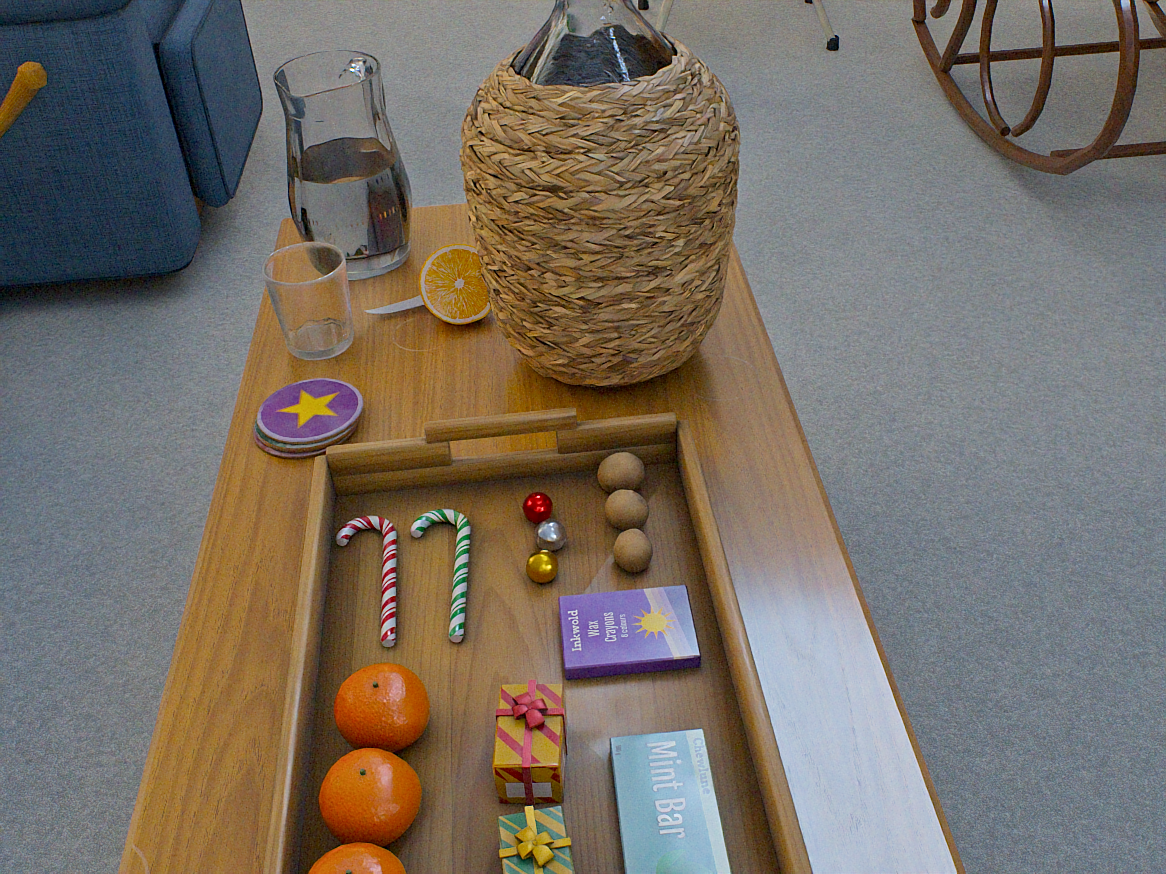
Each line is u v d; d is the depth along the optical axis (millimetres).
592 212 944
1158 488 1603
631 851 711
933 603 1462
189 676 864
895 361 1864
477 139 980
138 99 1885
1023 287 2011
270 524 990
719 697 812
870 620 874
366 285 1286
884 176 2356
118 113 1882
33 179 1938
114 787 1313
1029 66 2746
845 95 2673
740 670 784
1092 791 1244
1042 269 2053
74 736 1371
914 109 2595
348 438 1073
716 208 995
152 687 1423
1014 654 1392
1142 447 1671
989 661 1386
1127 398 1759
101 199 1969
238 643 887
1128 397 1761
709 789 741
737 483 999
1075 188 2275
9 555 1620
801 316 1978
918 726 1320
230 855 747
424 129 2650
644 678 829
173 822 768
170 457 1771
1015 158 2280
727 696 813
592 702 815
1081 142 2427
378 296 1266
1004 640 1410
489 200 984
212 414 1850
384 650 862
